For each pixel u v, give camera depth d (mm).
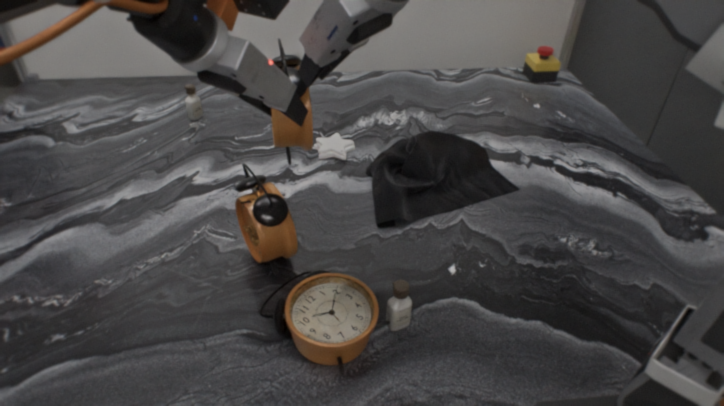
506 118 1177
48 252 801
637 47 1455
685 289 764
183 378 630
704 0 295
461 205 913
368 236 845
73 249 807
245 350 664
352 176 981
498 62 1398
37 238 826
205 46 498
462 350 670
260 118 1155
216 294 739
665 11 312
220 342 673
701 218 899
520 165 1022
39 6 343
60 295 732
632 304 738
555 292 754
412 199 919
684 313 457
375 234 849
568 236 854
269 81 548
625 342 685
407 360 656
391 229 860
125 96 1229
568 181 981
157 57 1292
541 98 1262
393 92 1274
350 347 618
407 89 1289
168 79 1309
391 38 1325
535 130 1135
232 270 777
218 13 517
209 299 731
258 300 731
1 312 706
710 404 384
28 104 1188
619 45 1446
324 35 514
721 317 367
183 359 651
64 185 941
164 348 664
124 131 1099
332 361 639
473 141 1016
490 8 1303
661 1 311
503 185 964
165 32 455
